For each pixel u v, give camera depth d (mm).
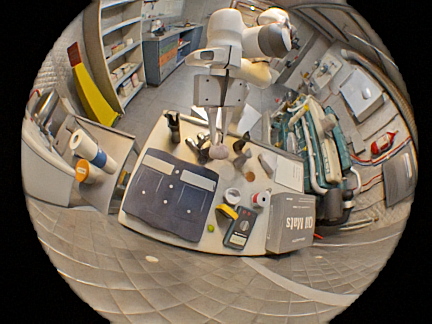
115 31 555
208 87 247
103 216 287
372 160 531
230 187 471
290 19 1168
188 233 310
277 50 192
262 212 459
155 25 942
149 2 536
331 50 987
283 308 61
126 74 1029
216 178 408
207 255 347
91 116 847
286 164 581
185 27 1328
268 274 215
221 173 485
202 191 375
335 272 109
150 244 285
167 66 1556
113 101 1129
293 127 1218
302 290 98
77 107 667
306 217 399
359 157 717
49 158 73
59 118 312
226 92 268
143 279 107
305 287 106
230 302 100
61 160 137
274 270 241
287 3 657
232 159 522
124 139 458
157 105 1552
